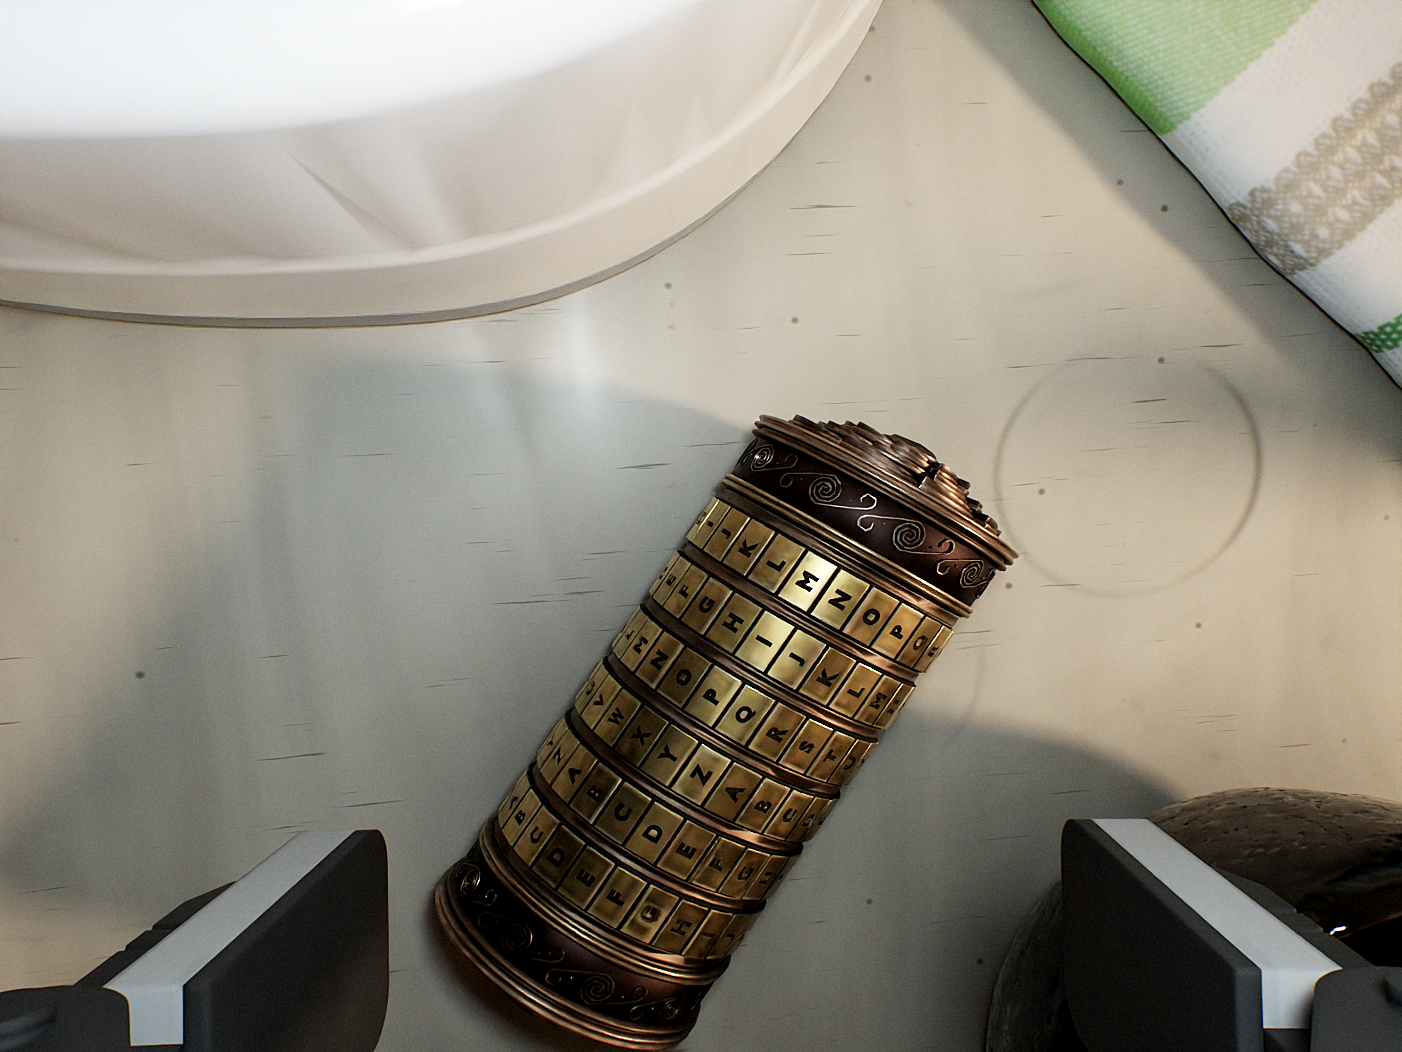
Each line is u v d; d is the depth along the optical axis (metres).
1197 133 0.219
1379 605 0.255
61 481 0.210
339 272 0.158
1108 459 0.240
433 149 0.110
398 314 0.198
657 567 0.229
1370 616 0.255
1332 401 0.246
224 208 0.121
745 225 0.222
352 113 0.096
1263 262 0.239
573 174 0.138
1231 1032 0.075
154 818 0.221
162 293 0.169
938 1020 0.253
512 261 0.171
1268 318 0.241
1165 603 0.247
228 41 0.089
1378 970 0.072
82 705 0.216
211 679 0.218
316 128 0.097
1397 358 0.234
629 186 0.158
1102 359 0.237
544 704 0.229
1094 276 0.234
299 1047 0.090
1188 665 0.250
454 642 0.225
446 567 0.222
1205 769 0.254
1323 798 0.209
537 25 0.094
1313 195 0.221
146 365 0.209
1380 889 0.176
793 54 0.146
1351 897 0.176
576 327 0.219
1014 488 0.238
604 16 0.095
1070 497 0.240
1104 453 0.240
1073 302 0.234
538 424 0.221
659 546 0.228
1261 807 0.208
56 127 0.092
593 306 0.219
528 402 0.220
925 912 0.249
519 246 0.162
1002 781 0.247
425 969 0.233
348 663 0.222
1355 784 0.261
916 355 0.231
